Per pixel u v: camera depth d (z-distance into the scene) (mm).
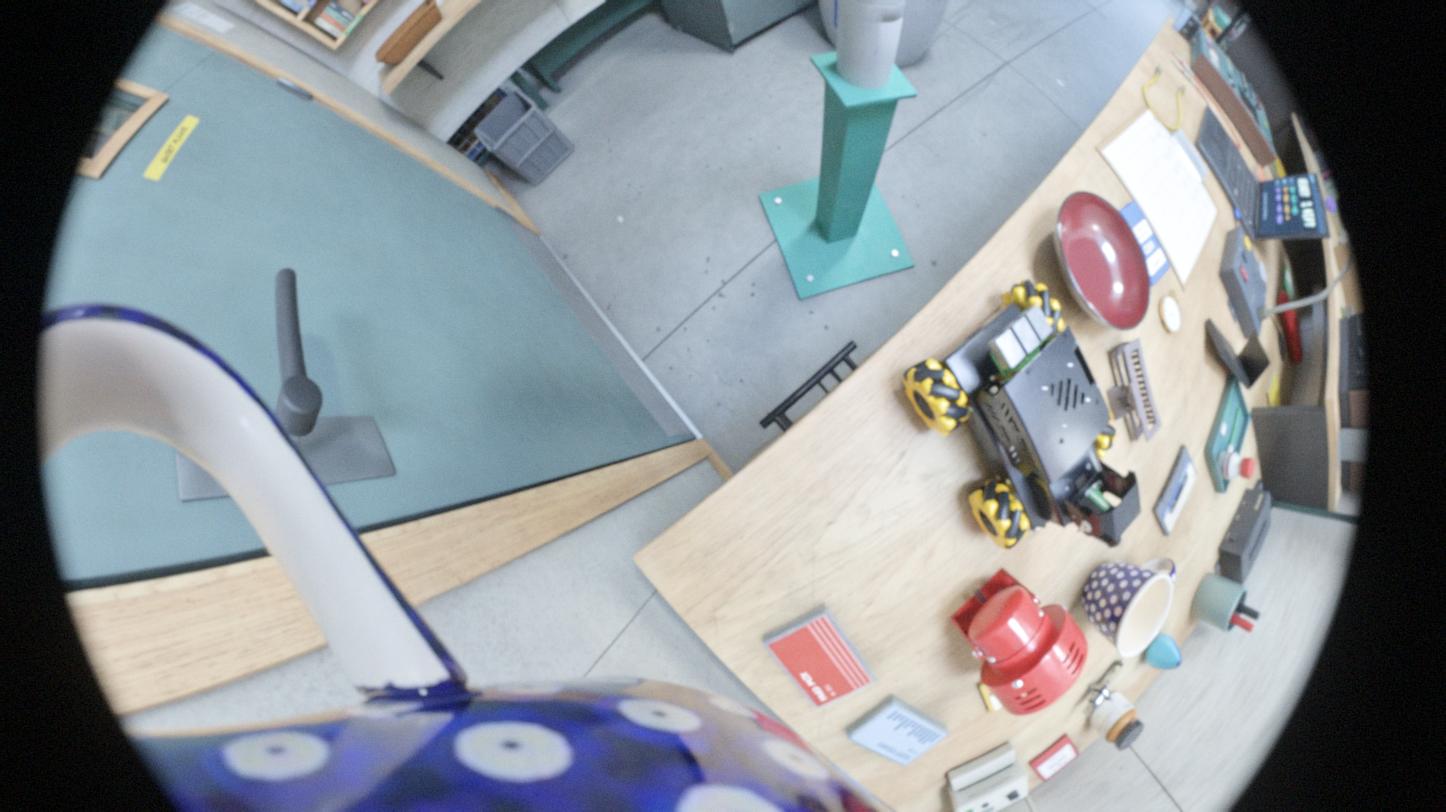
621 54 1263
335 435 198
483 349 478
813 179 1054
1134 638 161
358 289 305
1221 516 163
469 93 954
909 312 996
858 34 336
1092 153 241
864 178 708
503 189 1291
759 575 336
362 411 238
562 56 1162
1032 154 863
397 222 458
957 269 958
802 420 332
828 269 1042
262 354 159
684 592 352
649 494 603
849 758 300
